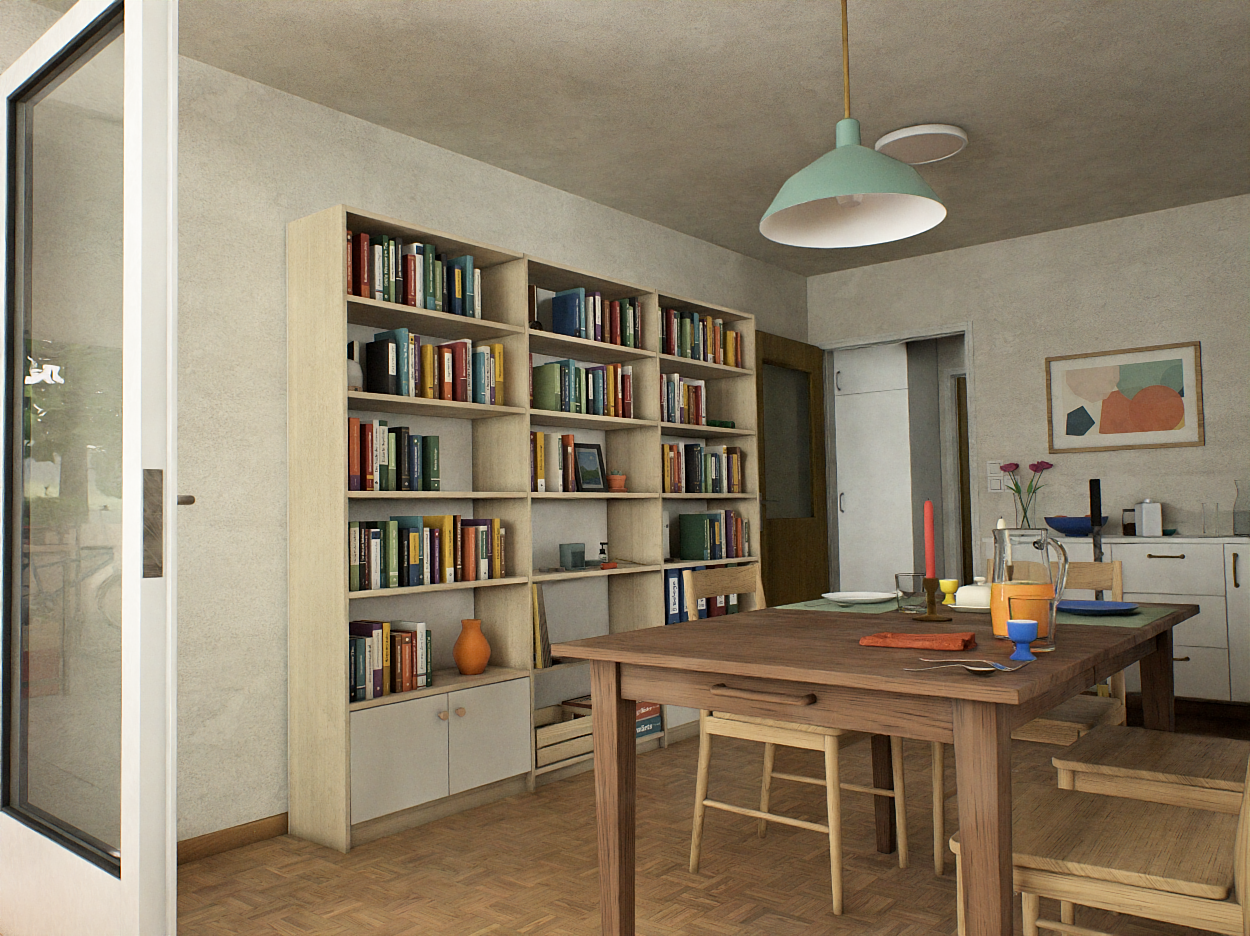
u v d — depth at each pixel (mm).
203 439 2984
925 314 5501
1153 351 4752
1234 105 3514
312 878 2734
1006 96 3399
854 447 7017
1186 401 4657
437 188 3745
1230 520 4542
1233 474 4539
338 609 2980
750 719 2597
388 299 3194
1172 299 4716
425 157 3706
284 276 3222
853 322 5781
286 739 3154
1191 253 4669
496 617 3679
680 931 2342
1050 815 1717
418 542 3226
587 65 3103
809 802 3354
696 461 4476
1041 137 3785
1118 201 4605
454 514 3708
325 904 2547
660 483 4212
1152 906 1432
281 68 3083
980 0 2751
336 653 2982
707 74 3183
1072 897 1497
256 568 3100
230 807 2999
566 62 3080
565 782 3662
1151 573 4337
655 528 4217
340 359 3004
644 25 2855
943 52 3061
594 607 4304
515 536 3624
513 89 3268
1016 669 1499
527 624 3574
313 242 3112
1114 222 4888
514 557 3625
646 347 4271
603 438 4401
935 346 7193
